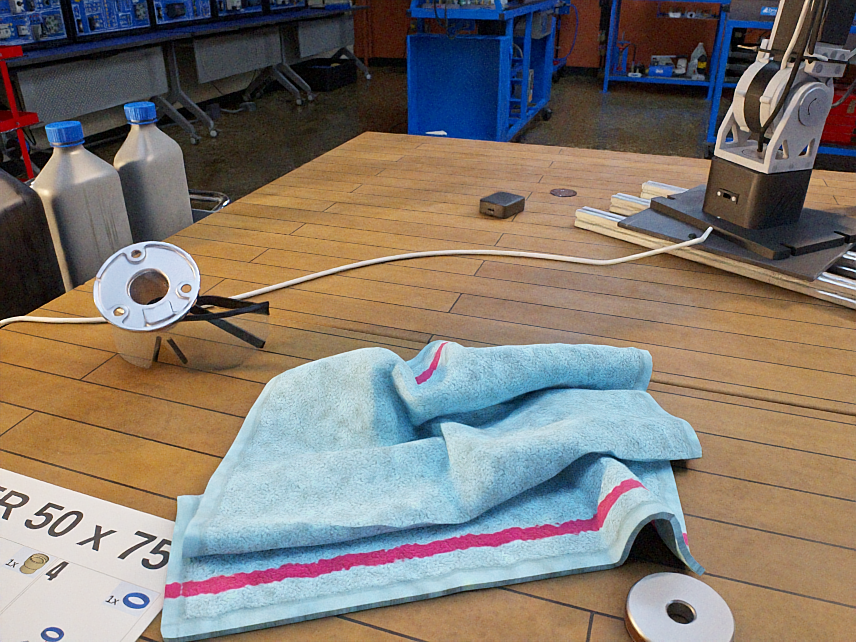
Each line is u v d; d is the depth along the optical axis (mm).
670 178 985
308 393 452
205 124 5075
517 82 4767
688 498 400
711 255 700
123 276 505
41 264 731
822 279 627
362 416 426
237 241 764
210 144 4928
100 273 500
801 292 644
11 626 320
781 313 609
